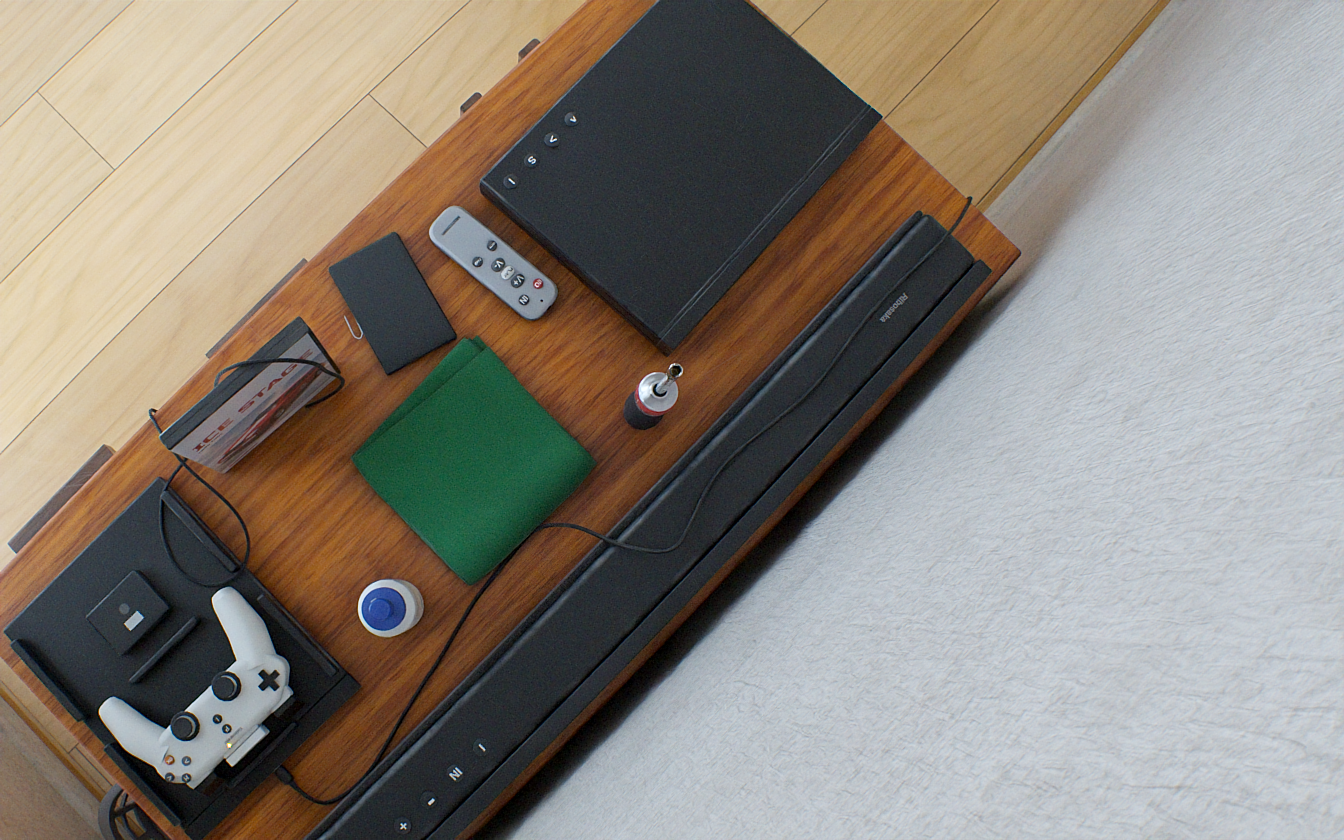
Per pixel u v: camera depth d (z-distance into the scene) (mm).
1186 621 339
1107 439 539
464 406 1082
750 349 1104
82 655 1047
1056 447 601
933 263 1056
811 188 1081
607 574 1019
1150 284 686
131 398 1800
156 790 1024
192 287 1822
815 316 1095
